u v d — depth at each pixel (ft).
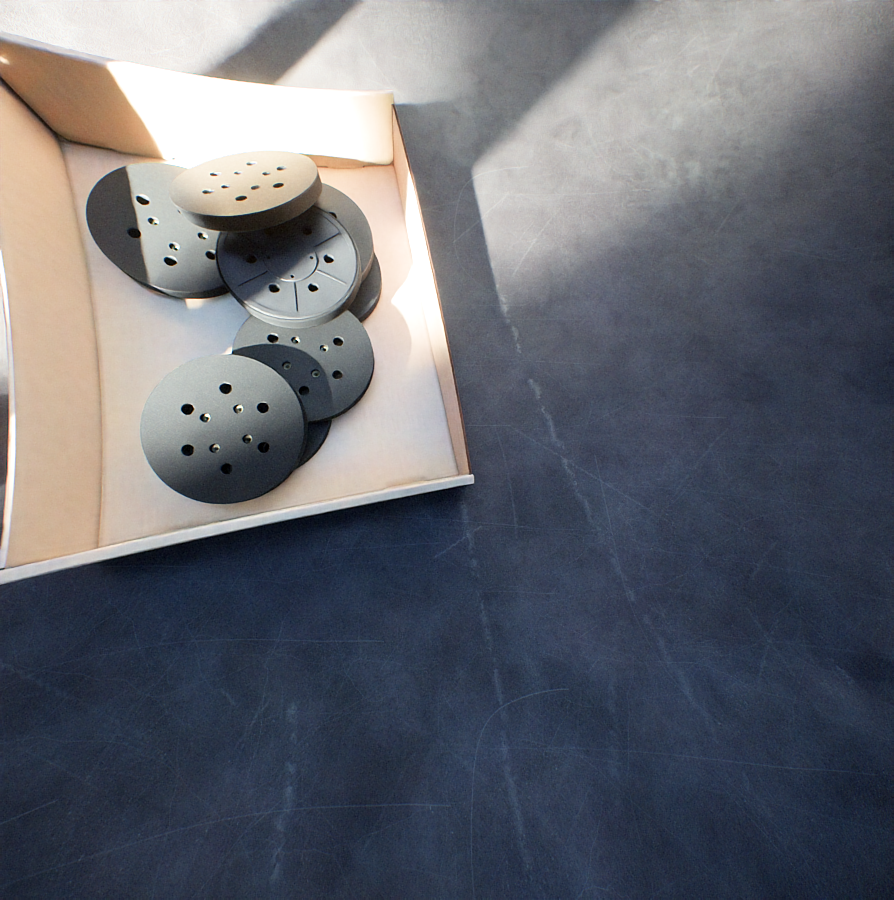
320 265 1.049
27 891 0.829
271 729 0.890
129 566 0.944
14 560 0.789
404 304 1.197
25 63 1.064
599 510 1.098
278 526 0.994
